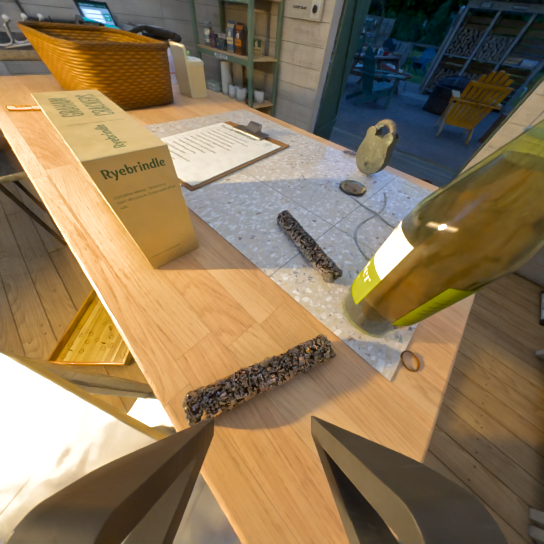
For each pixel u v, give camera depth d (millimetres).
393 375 195
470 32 5278
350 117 3929
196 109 633
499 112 5609
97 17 1802
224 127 537
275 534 128
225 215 319
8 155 965
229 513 132
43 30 576
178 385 173
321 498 140
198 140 470
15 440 256
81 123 175
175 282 236
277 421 164
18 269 1197
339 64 1935
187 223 233
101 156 143
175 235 232
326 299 239
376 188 421
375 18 11526
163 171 178
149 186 178
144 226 199
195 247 268
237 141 488
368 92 4485
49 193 314
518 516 756
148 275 238
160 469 62
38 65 1850
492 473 826
